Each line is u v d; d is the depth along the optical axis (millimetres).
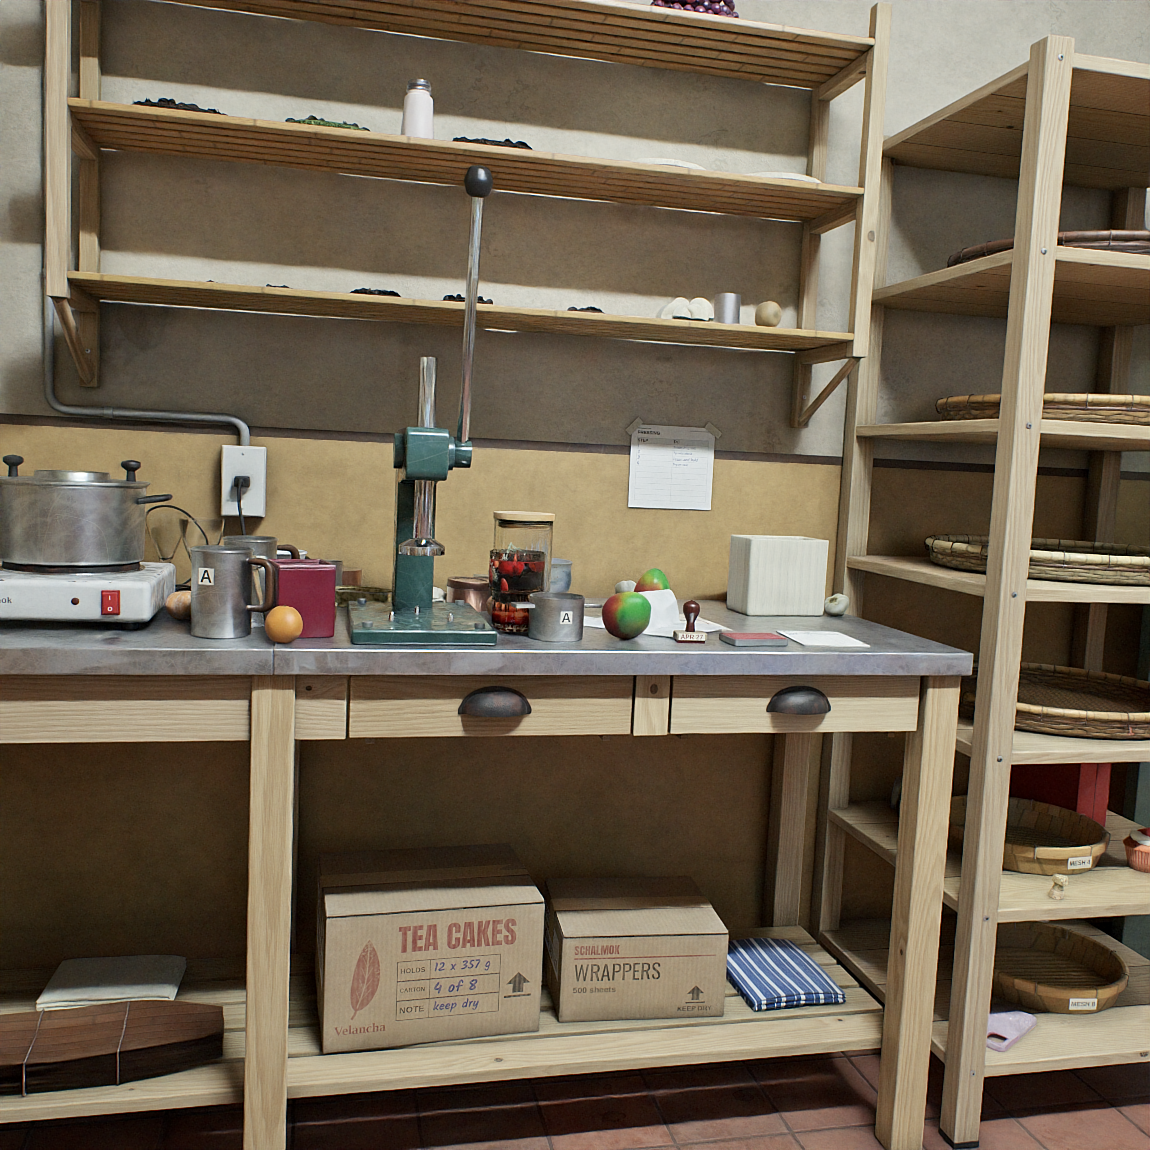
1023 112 1804
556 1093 1855
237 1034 1680
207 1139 1688
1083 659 2315
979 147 2004
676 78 2034
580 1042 1703
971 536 2203
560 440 2057
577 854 2151
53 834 1924
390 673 1446
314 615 1498
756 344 2036
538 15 1803
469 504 2030
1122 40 2235
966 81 2167
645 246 2055
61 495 1489
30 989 1791
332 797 2029
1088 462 2321
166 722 1415
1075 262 1638
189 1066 1587
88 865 1943
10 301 1820
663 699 1568
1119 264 1653
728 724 1595
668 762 2174
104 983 1763
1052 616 2340
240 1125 1726
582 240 2026
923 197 2172
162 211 1858
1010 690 1685
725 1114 1817
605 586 2106
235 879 2004
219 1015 1657
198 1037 1582
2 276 1813
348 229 1930
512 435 2035
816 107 2071
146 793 1953
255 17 1860
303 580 1486
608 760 2145
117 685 1396
